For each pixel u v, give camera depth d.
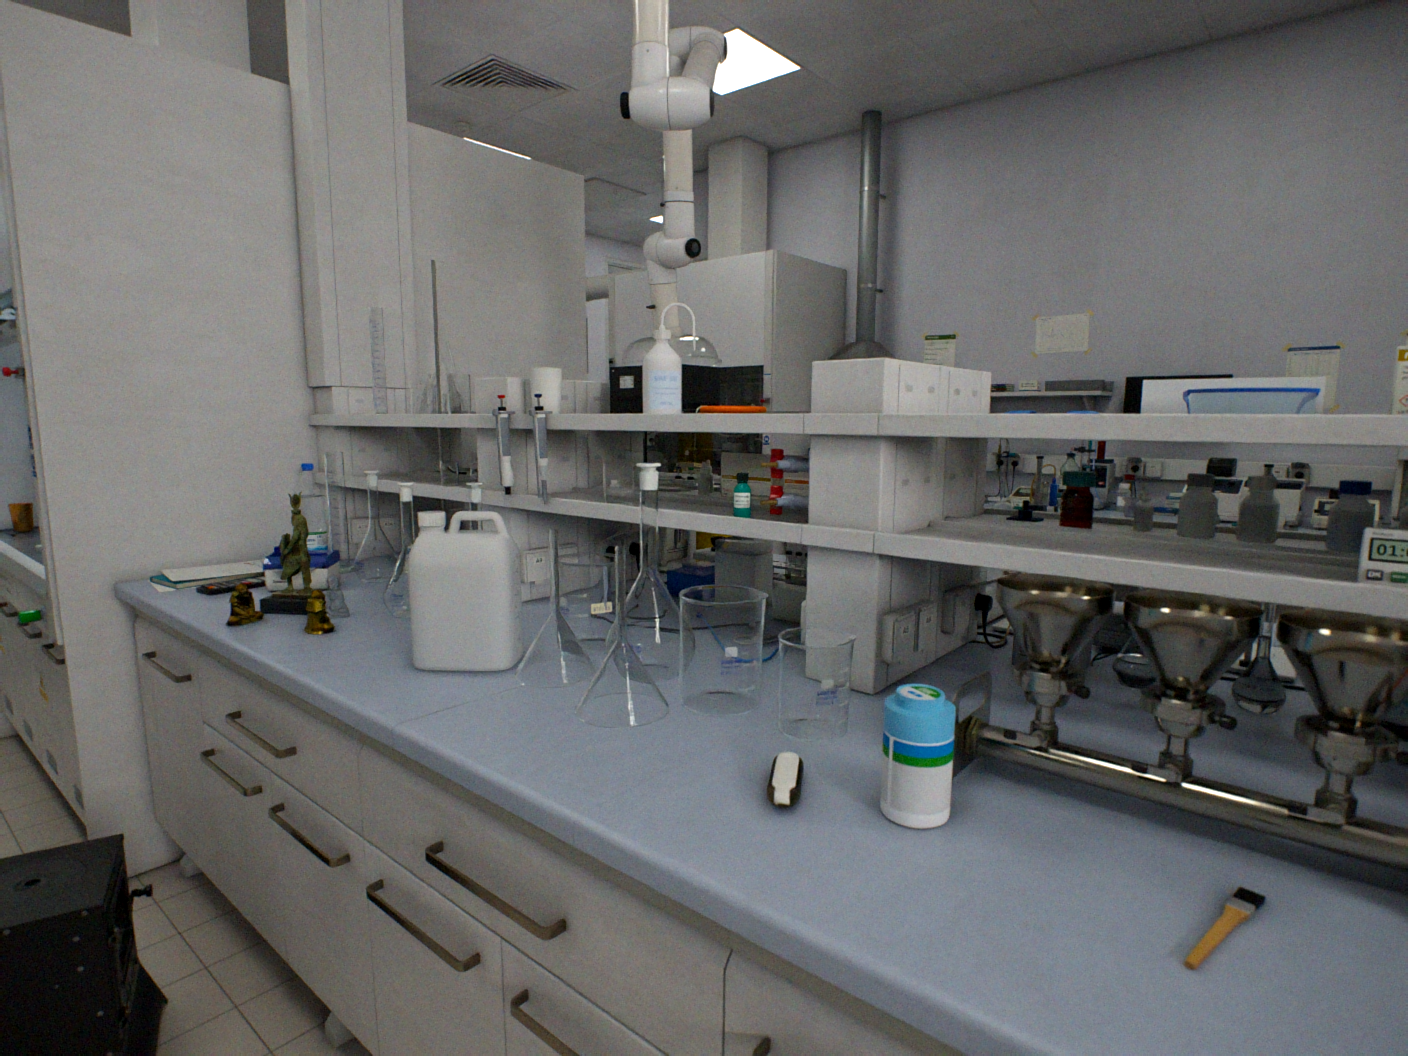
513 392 1.887
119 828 2.248
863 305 5.033
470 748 1.098
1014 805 0.942
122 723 2.231
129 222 2.127
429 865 1.223
